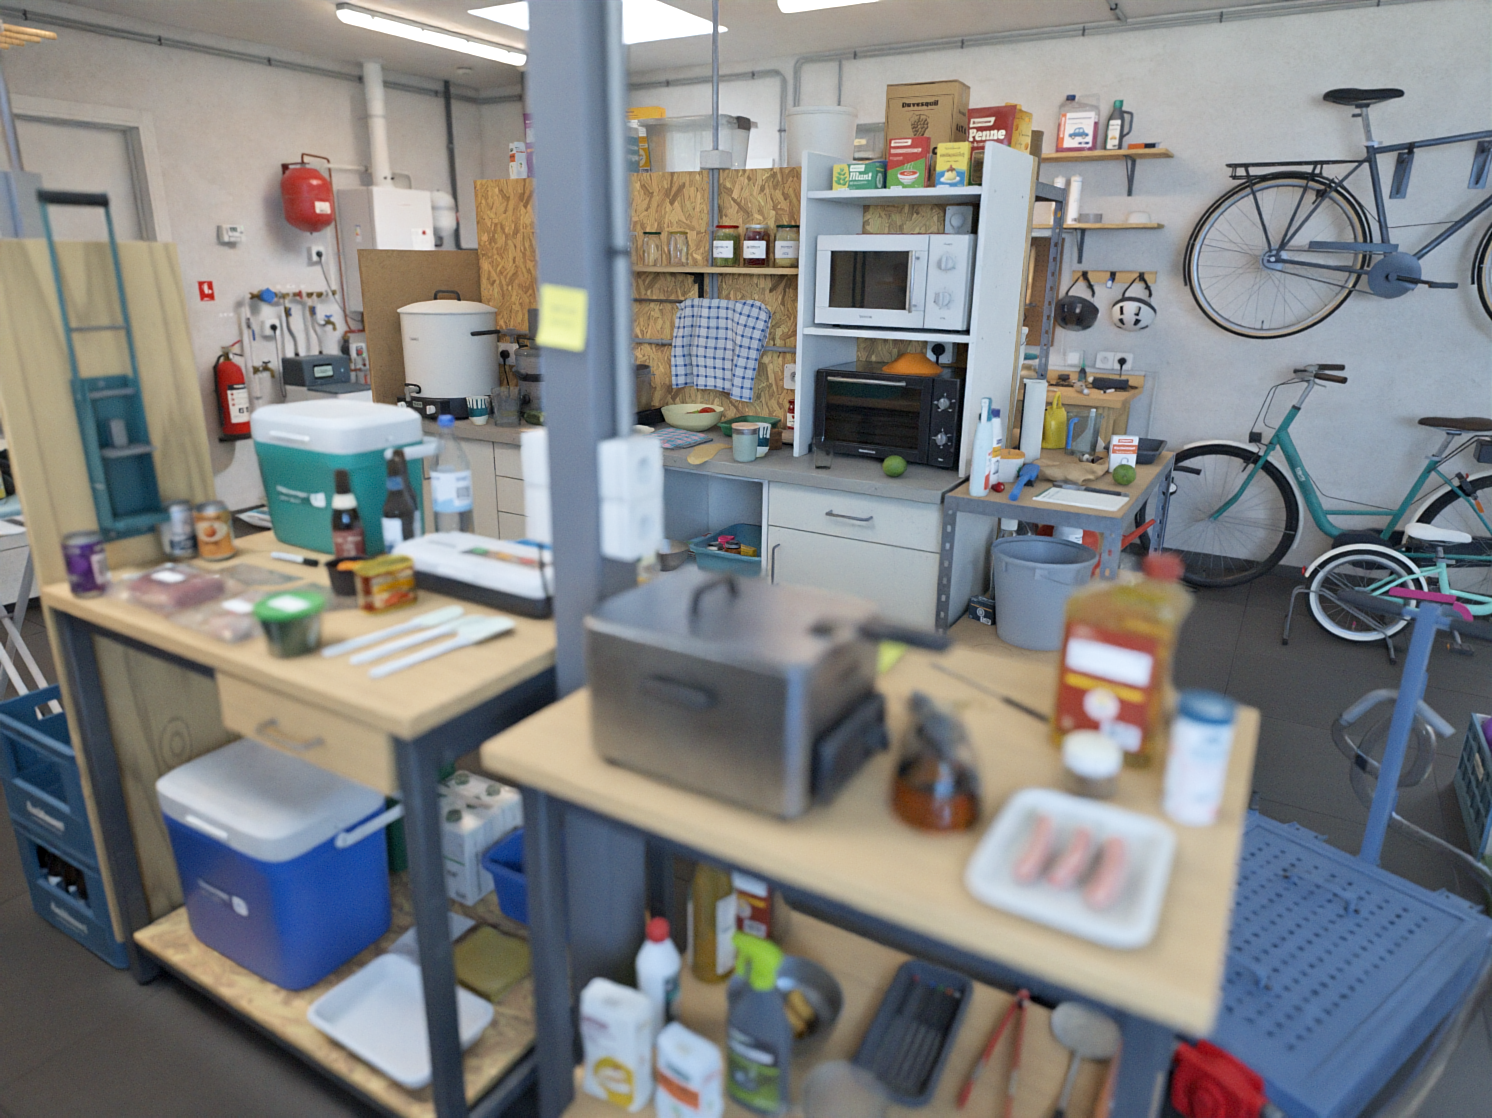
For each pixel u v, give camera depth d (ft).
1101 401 14.390
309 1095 5.802
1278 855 7.277
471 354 11.712
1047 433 10.259
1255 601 14.459
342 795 5.979
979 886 3.027
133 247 5.940
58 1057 6.056
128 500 6.146
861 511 9.064
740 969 4.461
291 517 6.558
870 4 14.024
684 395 12.061
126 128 15.657
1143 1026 2.852
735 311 11.168
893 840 3.368
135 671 6.374
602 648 3.656
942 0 13.766
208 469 6.581
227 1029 6.289
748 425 9.539
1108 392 14.962
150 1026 6.306
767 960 4.338
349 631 5.181
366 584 5.348
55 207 15.067
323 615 5.406
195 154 16.441
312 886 5.852
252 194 17.415
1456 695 11.369
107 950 6.786
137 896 6.478
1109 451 9.301
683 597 3.881
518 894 6.506
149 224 16.107
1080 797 3.646
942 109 10.266
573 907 5.346
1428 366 13.869
